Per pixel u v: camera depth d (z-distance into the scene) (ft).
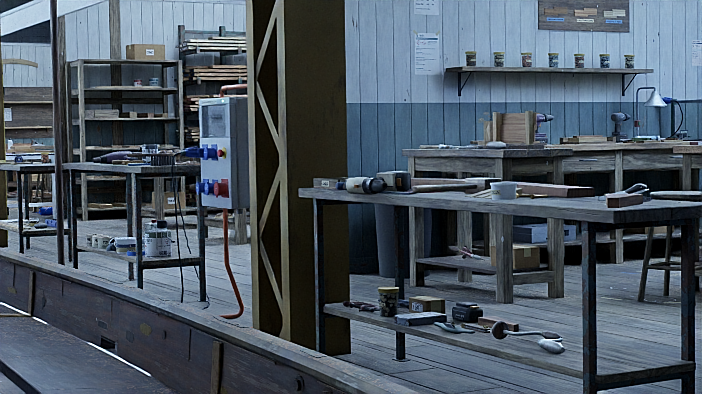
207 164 20.792
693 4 32.830
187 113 50.477
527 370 16.482
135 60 48.176
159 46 49.169
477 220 29.703
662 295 23.605
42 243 37.756
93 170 27.139
